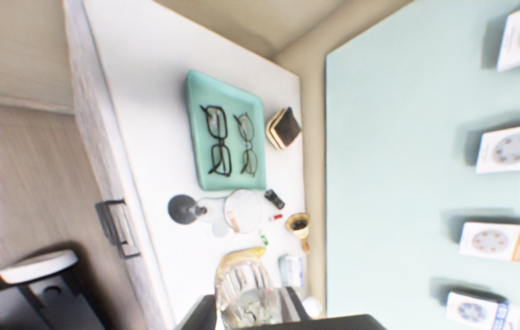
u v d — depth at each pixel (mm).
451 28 325
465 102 336
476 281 388
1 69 562
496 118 317
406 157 415
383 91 413
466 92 332
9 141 746
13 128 748
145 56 317
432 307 455
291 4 435
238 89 405
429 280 445
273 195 517
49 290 715
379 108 426
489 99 317
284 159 564
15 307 716
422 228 428
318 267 698
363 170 483
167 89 344
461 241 365
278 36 522
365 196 496
